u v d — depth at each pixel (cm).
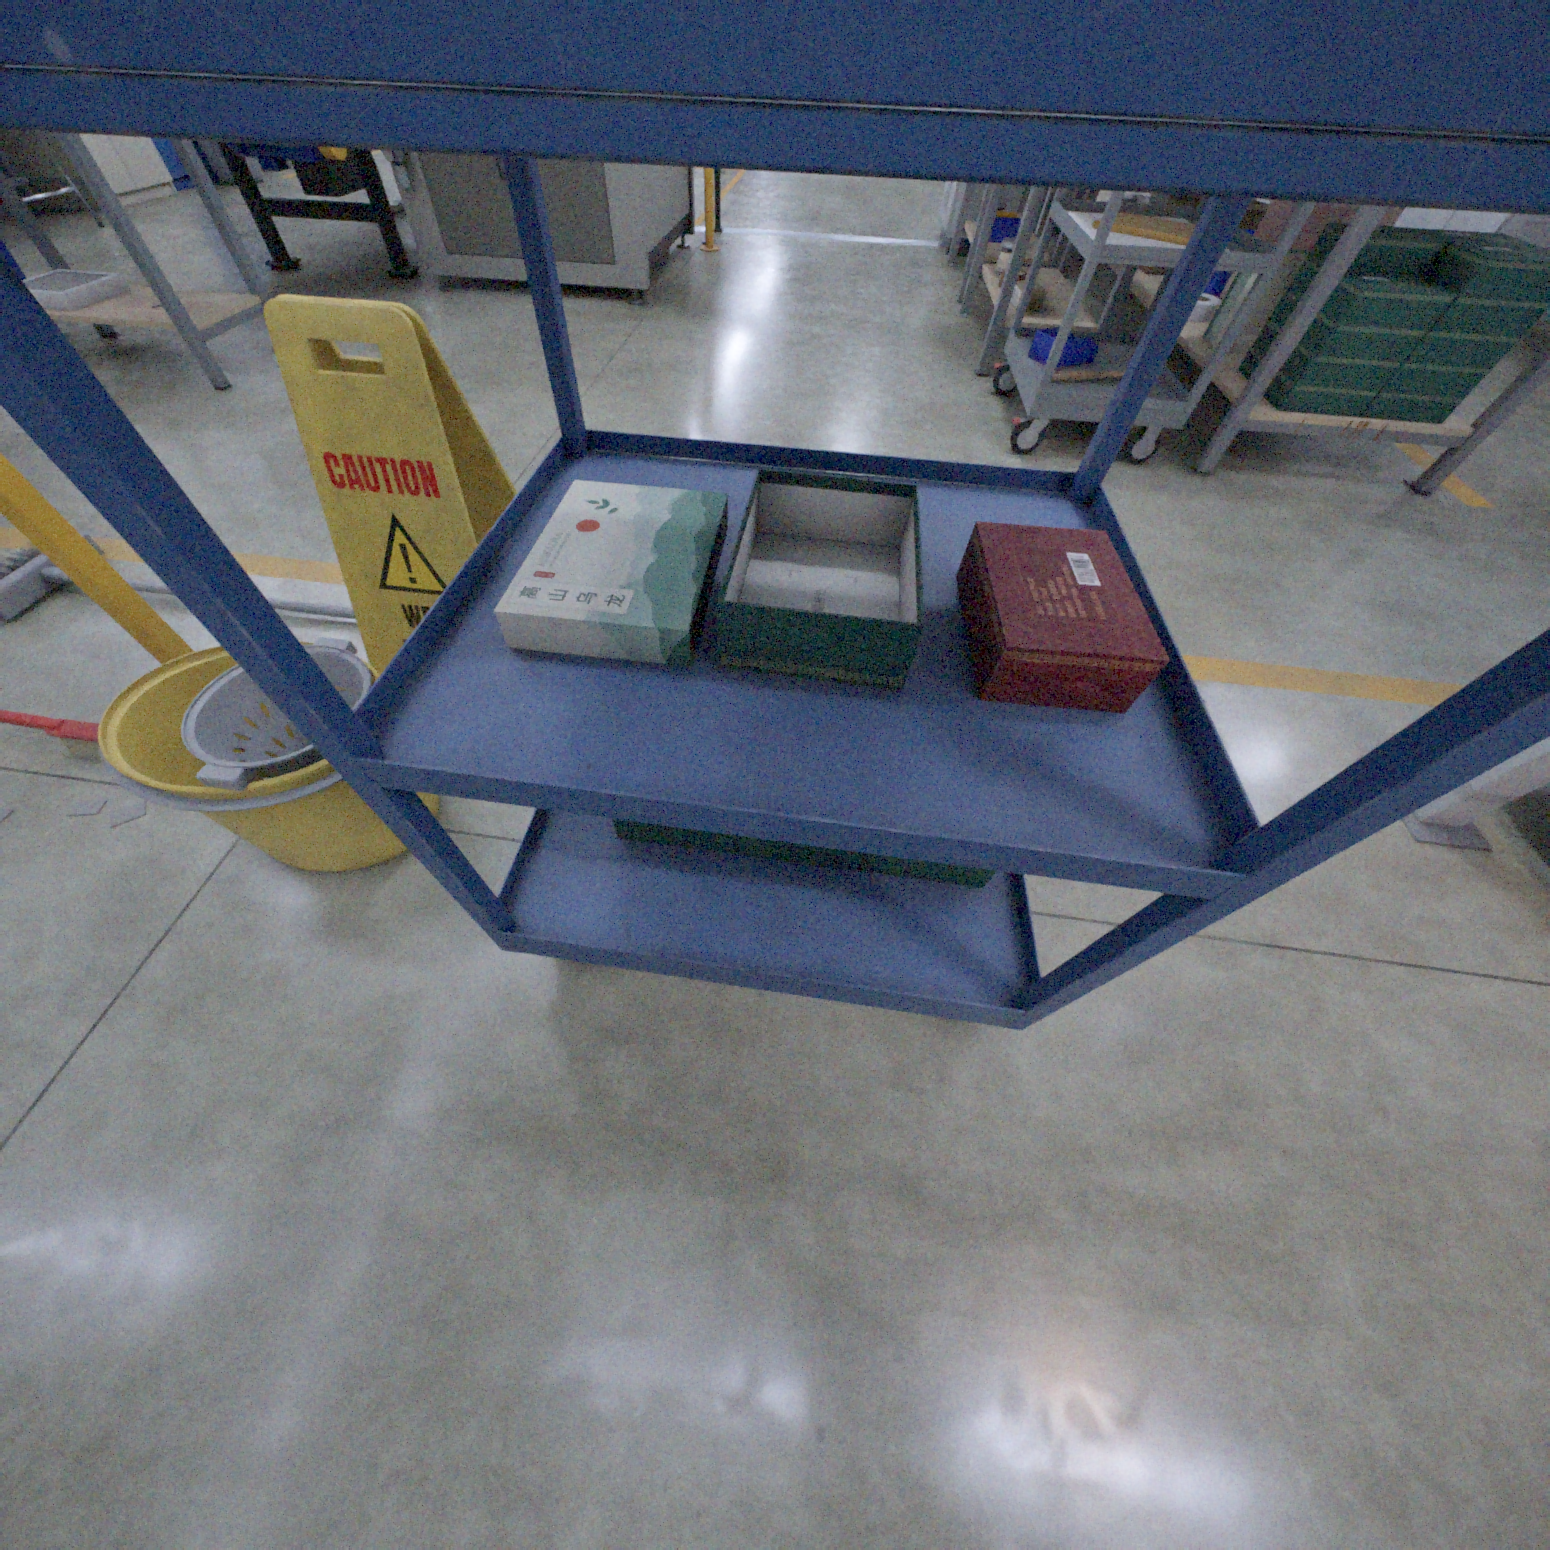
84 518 151.5
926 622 54.6
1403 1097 76.5
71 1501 53.4
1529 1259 66.7
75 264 288.4
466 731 45.2
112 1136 70.4
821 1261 65.1
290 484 164.4
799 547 61.3
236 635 31.4
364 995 81.1
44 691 114.3
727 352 235.0
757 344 241.4
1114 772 44.3
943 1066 77.4
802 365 228.3
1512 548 159.1
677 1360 60.0
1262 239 198.1
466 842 96.1
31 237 205.3
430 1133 71.4
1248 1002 83.5
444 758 43.5
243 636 31.4
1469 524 166.3
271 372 212.3
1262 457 189.0
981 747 45.4
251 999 80.4
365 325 74.6
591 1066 76.4
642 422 194.0
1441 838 100.6
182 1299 61.8
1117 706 47.4
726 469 71.7
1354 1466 56.8
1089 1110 74.7
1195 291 52.5
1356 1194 70.0
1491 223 291.9
